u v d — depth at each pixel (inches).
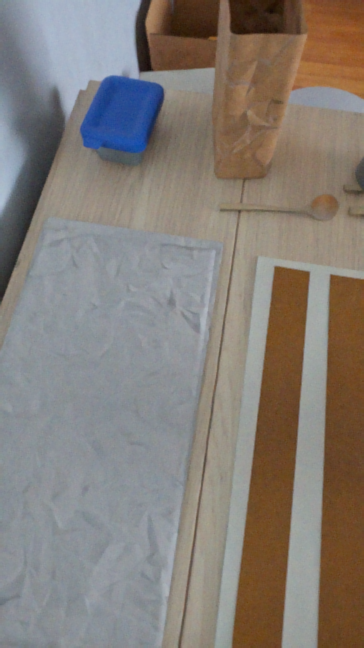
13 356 18.12
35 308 18.99
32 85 22.93
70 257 20.01
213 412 17.45
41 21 22.84
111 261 19.92
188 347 18.26
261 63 15.78
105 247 20.22
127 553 15.24
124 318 18.79
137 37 42.53
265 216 21.21
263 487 16.21
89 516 15.71
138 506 15.84
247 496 16.10
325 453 16.70
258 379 17.86
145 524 15.60
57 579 14.93
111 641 14.23
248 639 14.33
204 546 15.54
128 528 15.55
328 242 20.65
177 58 42.14
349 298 19.34
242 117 18.23
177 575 15.18
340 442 16.87
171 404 17.31
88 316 18.83
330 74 66.36
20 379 17.73
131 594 14.75
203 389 17.80
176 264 19.86
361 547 15.45
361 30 70.41
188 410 17.22
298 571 15.16
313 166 22.48
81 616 14.50
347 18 71.60
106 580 14.91
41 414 17.16
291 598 14.84
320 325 18.84
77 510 15.79
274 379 17.84
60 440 16.77
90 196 21.69
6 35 19.79
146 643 14.21
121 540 15.40
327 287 19.57
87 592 14.78
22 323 18.71
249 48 15.20
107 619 14.47
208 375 18.03
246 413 17.31
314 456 16.68
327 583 15.01
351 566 15.21
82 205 21.47
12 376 17.78
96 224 20.75
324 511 15.91
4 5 19.27
